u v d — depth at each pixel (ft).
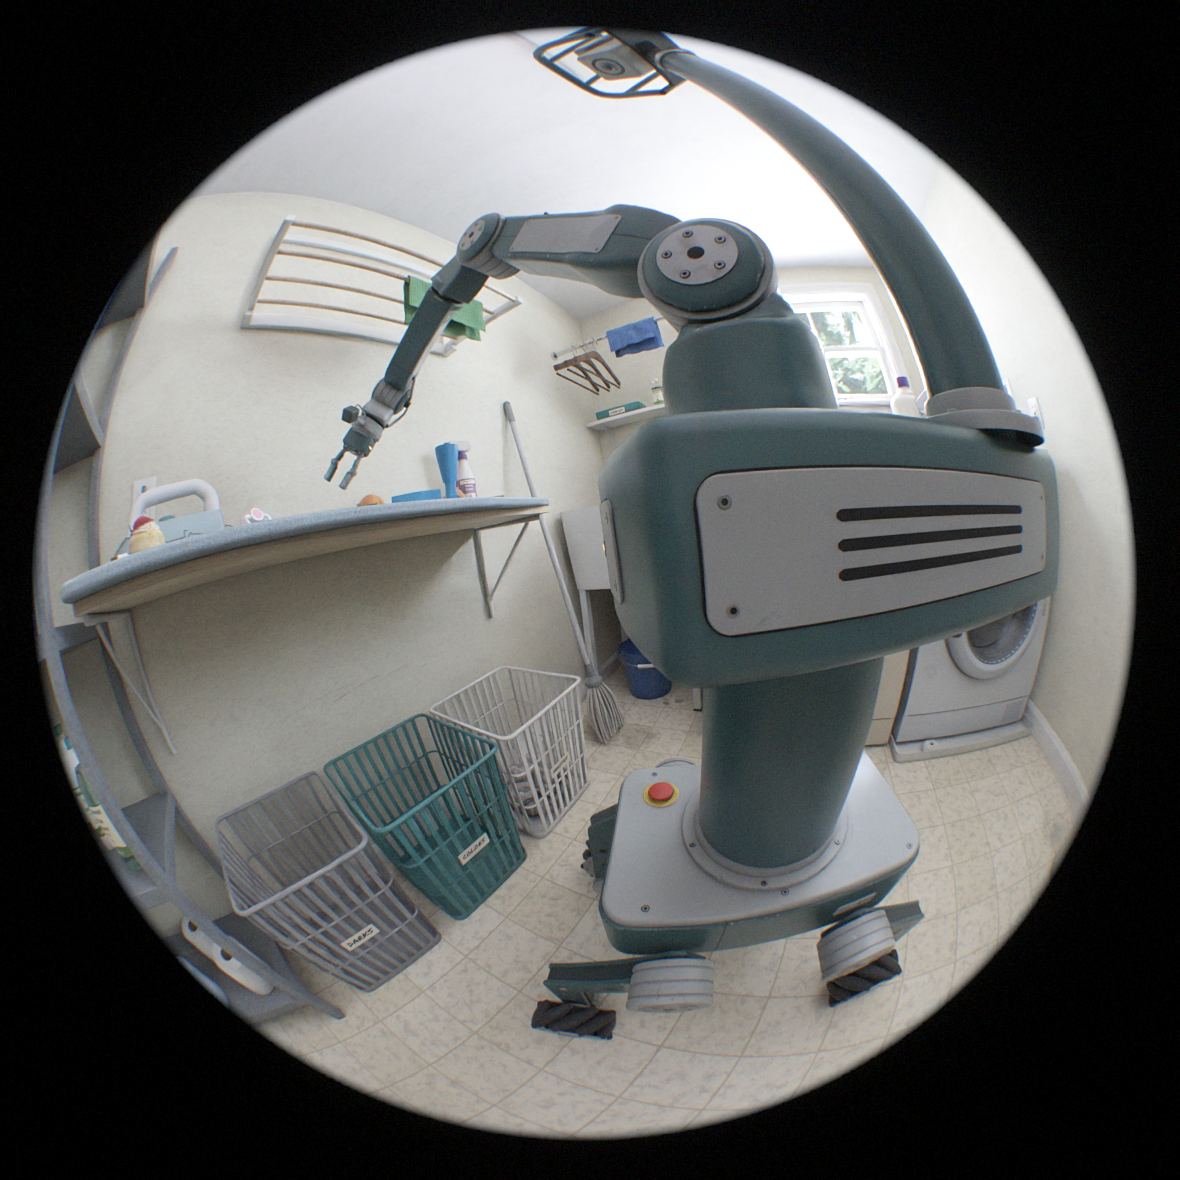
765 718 0.660
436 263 1.580
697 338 0.575
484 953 1.296
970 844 0.688
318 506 2.030
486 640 3.580
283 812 1.433
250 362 1.260
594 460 5.834
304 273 1.340
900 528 0.219
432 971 1.040
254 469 1.519
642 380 5.367
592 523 4.405
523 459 3.873
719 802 0.817
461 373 3.227
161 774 0.566
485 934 1.476
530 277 3.958
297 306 1.440
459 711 3.044
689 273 0.550
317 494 2.014
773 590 0.257
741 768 0.728
